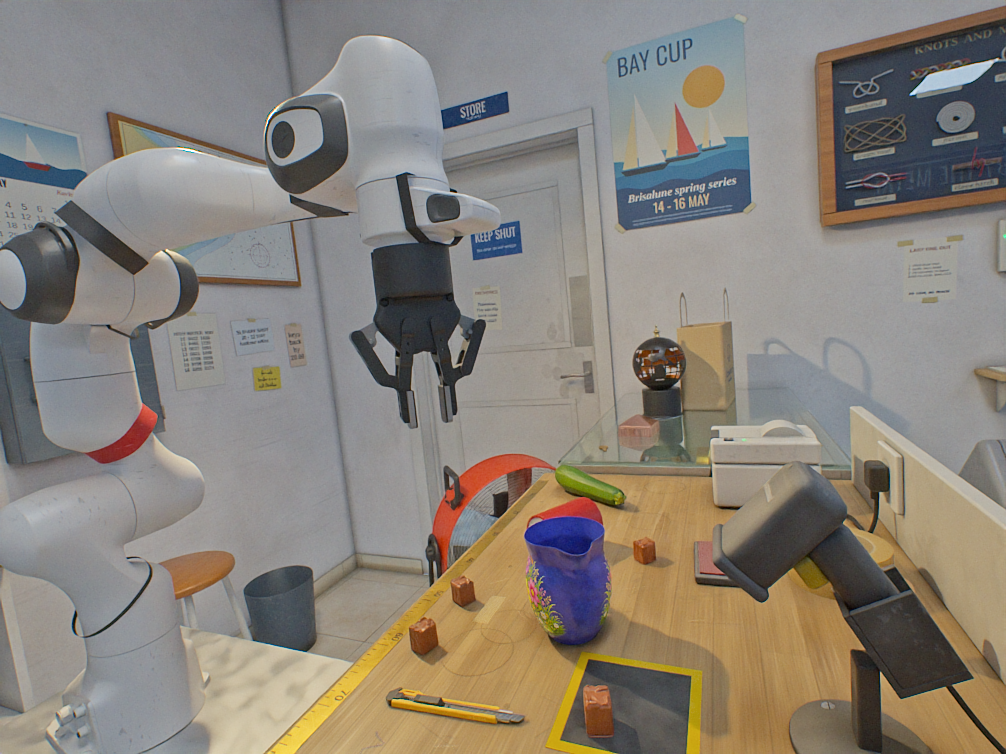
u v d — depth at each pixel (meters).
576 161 2.226
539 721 0.467
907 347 1.784
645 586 0.678
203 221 0.581
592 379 2.324
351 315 2.650
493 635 0.603
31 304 0.572
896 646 0.367
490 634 0.606
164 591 0.745
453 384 0.505
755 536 0.384
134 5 1.894
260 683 0.824
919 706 0.443
